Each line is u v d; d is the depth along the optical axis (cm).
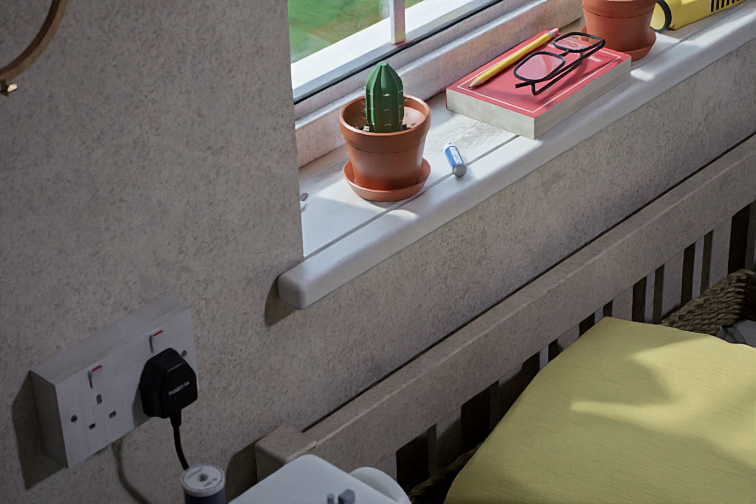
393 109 172.2
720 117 217.1
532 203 192.9
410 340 184.9
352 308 175.6
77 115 140.2
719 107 216.1
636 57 199.1
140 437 159.0
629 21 196.2
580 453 167.3
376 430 176.4
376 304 178.3
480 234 187.6
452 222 183.1
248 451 171.3
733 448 167.7
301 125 179.2
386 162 172.5
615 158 202.4
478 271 189.8
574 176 197.3
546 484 165.4
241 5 149.4
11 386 145.1
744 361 180.7
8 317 142.3
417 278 181.9
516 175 182.4
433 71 191.7
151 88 145.1
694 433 169.3
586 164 198.2
